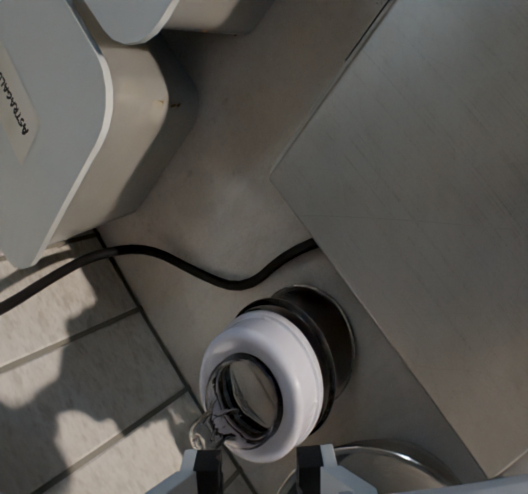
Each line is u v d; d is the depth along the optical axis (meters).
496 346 0.220
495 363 0.221
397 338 0.244
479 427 0.228
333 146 0.247
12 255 0.305
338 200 0.250
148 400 0.357
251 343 0.252
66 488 0.275
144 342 0.386
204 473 0.176
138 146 0.308
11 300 0.272
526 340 0.212
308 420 0.255
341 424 0.328
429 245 0.230
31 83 0.274
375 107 0.234
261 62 0.321
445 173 0.222
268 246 0.337
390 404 0.308
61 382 0.315
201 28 0.272
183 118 0.329
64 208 0.276
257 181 0.334
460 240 0.222
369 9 0.281
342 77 0.240
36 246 0.290
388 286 0.243
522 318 0.212
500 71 0.203
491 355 0.221
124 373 0.356
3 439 0.265
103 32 0.282
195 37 0.343
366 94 0.235
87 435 0.306
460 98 0.213
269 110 0.323
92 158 0.260
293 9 0.304
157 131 0.312
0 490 0.247
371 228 0.243
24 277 0.341
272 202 0.331
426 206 0.228
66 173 0.267
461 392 0.231
